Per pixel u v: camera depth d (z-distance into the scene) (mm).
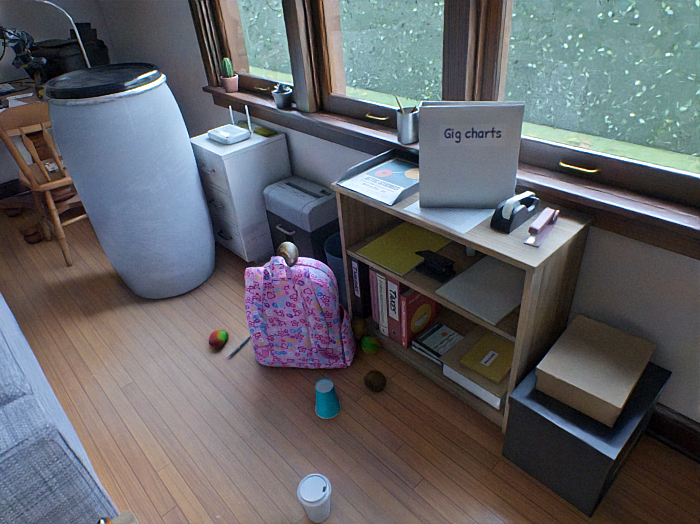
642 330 1356
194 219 2112
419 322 1727
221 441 1561
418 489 1377
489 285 1469
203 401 1705
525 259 1148
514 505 1318
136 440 1590
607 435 1172
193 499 1404
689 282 1204
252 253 2352
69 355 1958
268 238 2387
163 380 1804
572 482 1265
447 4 1340
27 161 3312
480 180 1319
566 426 1201
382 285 1669
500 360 1554
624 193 1248
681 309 1249
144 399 1734
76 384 1821
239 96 2347
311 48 1902
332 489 1397
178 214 2030
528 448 1338
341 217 1645
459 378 1565
